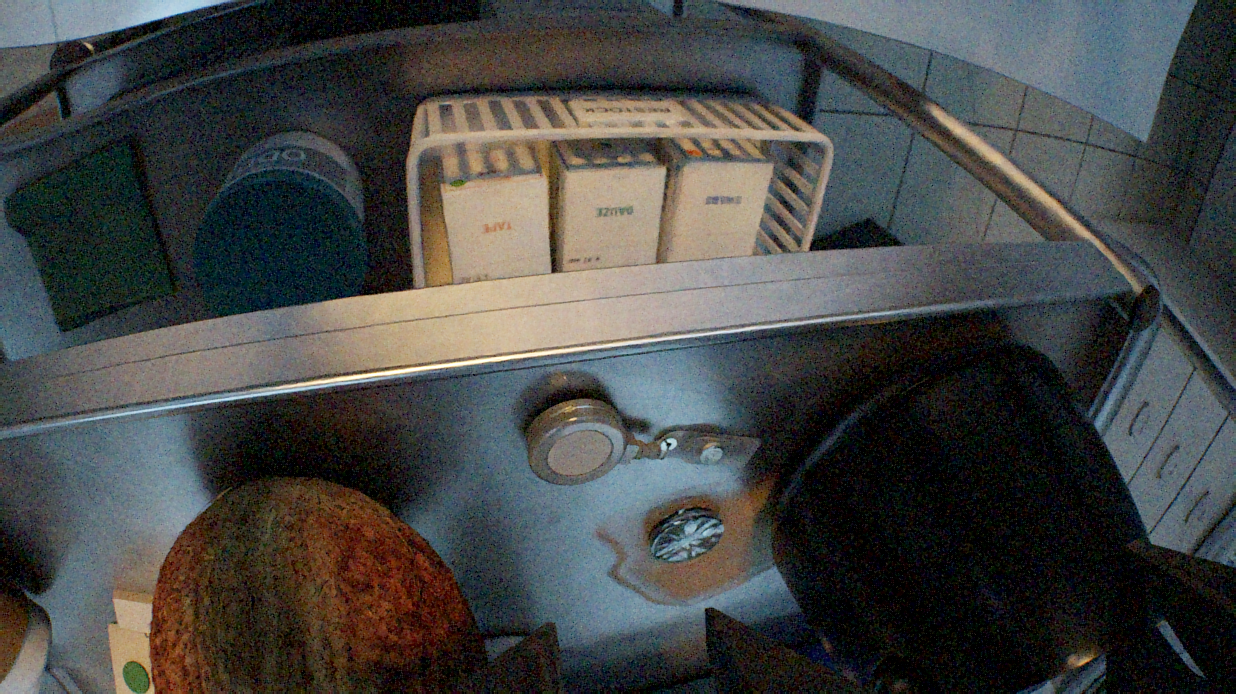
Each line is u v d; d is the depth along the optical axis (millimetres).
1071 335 280
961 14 369
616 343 185
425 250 531
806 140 448
